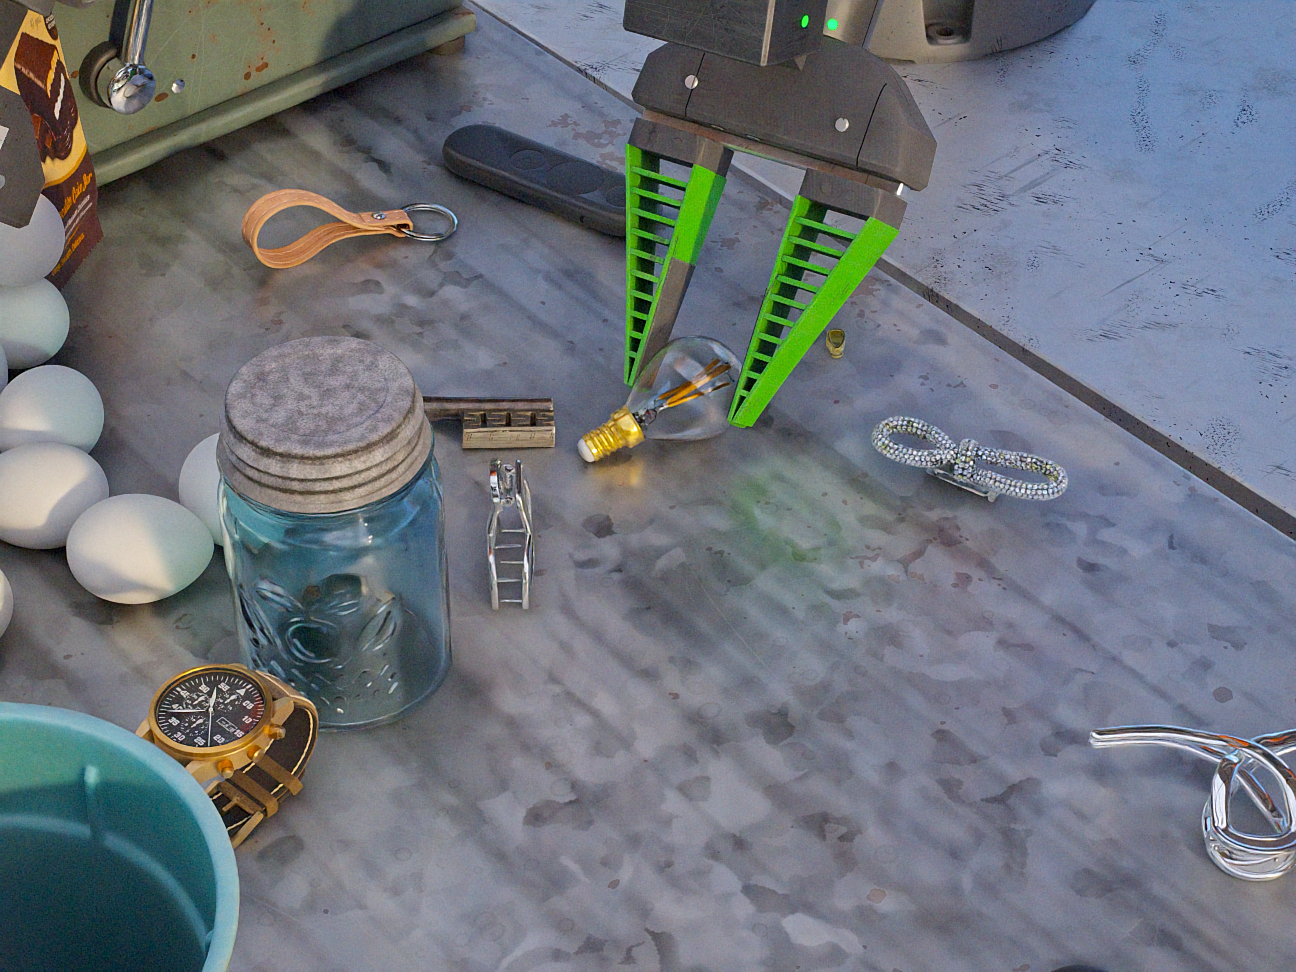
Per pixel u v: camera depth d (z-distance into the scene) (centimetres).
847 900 84.4
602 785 88.3
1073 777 88.8
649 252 104.5
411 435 83.8
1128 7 142.1
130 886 71.2
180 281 111.3
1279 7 142.2
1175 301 120.5
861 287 111.4
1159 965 82.4
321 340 86.4
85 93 112.8
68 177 108.4
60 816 71.2
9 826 71.4
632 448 102.6
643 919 83.7
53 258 102.3
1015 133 131.8
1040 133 131.9
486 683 92.2
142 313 109.5
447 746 89.7
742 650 93.6
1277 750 88.1
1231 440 112.4
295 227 114.6
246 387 84.4
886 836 86.6
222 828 66.1
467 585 96.2
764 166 129.2
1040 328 118.7
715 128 102.3
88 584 93.4
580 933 83.2
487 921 83.6
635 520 99.2
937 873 85.4
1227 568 97.3
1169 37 139.6
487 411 103.0
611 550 97.8
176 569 93.5
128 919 72.3
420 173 118.1
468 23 125.8
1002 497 100.5
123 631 94.1
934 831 86.8
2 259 100.7
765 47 91.2
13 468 95.3
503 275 111.9
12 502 95.0
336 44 121.9
